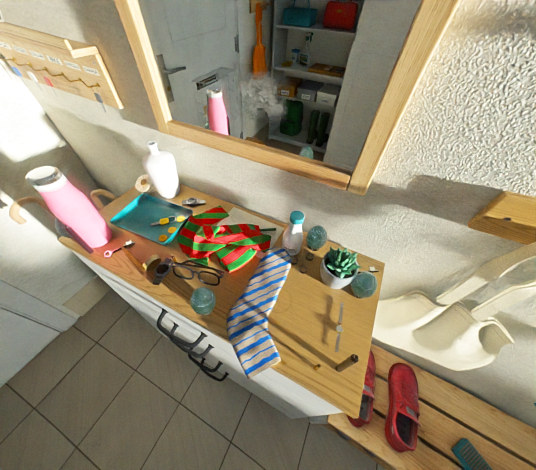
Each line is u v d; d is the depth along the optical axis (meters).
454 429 0.779
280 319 0.503
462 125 0.357
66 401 1.151
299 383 0.433
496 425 0.793
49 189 0.472
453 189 0.423
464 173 0.398
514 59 0.296
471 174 0.395
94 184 1.195
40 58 0.691
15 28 0.575
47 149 0.975
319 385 0.425
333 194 0.554
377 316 0.688
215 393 1.175
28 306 1.126
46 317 1.221
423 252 0.547
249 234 0.624
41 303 1.172
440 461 0.731
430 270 0.574
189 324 0.578
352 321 0.503
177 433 1.078
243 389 1.189
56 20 0.589
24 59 0.731
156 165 0.636
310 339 0.477
